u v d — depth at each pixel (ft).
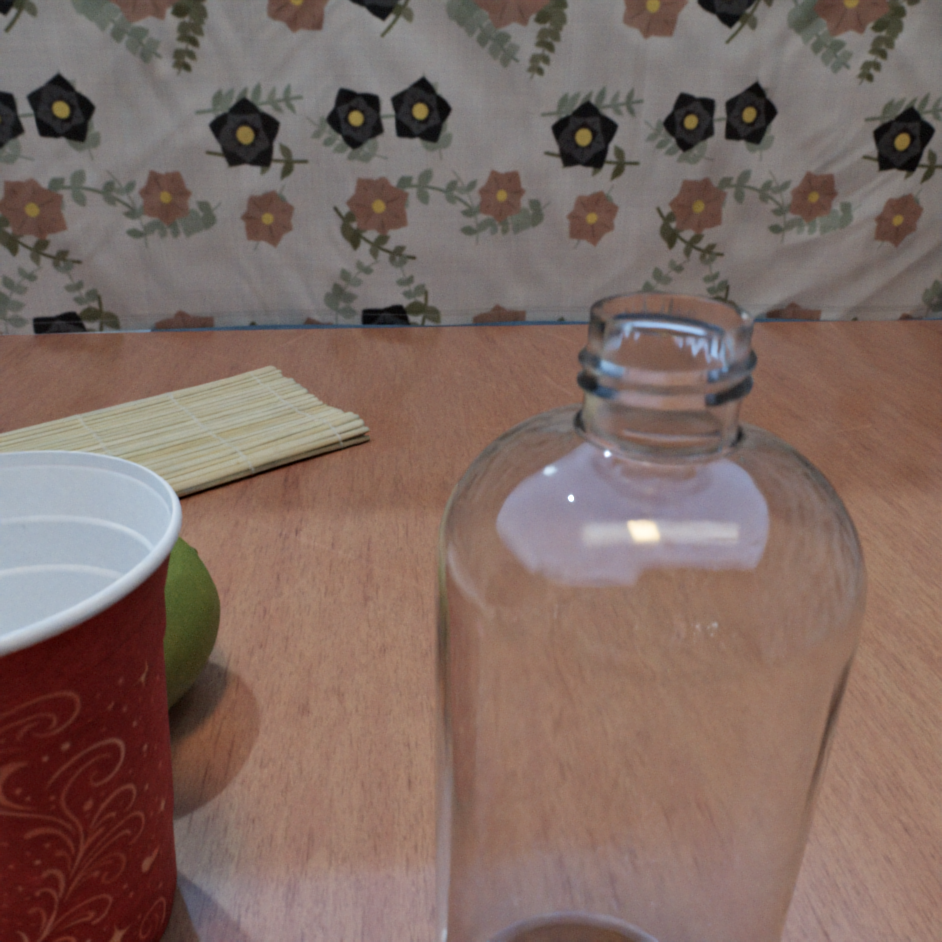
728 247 2.185
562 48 1.942
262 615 1.053
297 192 2.022
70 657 0.474
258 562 1.161
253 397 1.629
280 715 0.895
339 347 2.004
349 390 1.752
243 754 0.845
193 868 0.727
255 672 0.956
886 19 1.965
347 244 2.082
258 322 2.153
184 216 2.006
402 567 1.155
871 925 0.689
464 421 1.614
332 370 1.859
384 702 0.916
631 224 2.123
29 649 0.449
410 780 0.819
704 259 2.185
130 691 0.540
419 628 1.034
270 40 1.874
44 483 0.643
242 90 1.912
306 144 1.975
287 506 1.304
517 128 2.008
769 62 2.000
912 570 1.169
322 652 0.990
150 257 2.034
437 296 2.146
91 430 1.478
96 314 2.072
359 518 1.274
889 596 1.112
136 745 0.561
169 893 0.662
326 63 1.902
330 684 0.940
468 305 2.171
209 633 0.857
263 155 1.979
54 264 2.004
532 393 1.752
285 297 2.133
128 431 1.486
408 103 1.944
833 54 2.000
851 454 1.508
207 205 2.006
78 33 1.808
